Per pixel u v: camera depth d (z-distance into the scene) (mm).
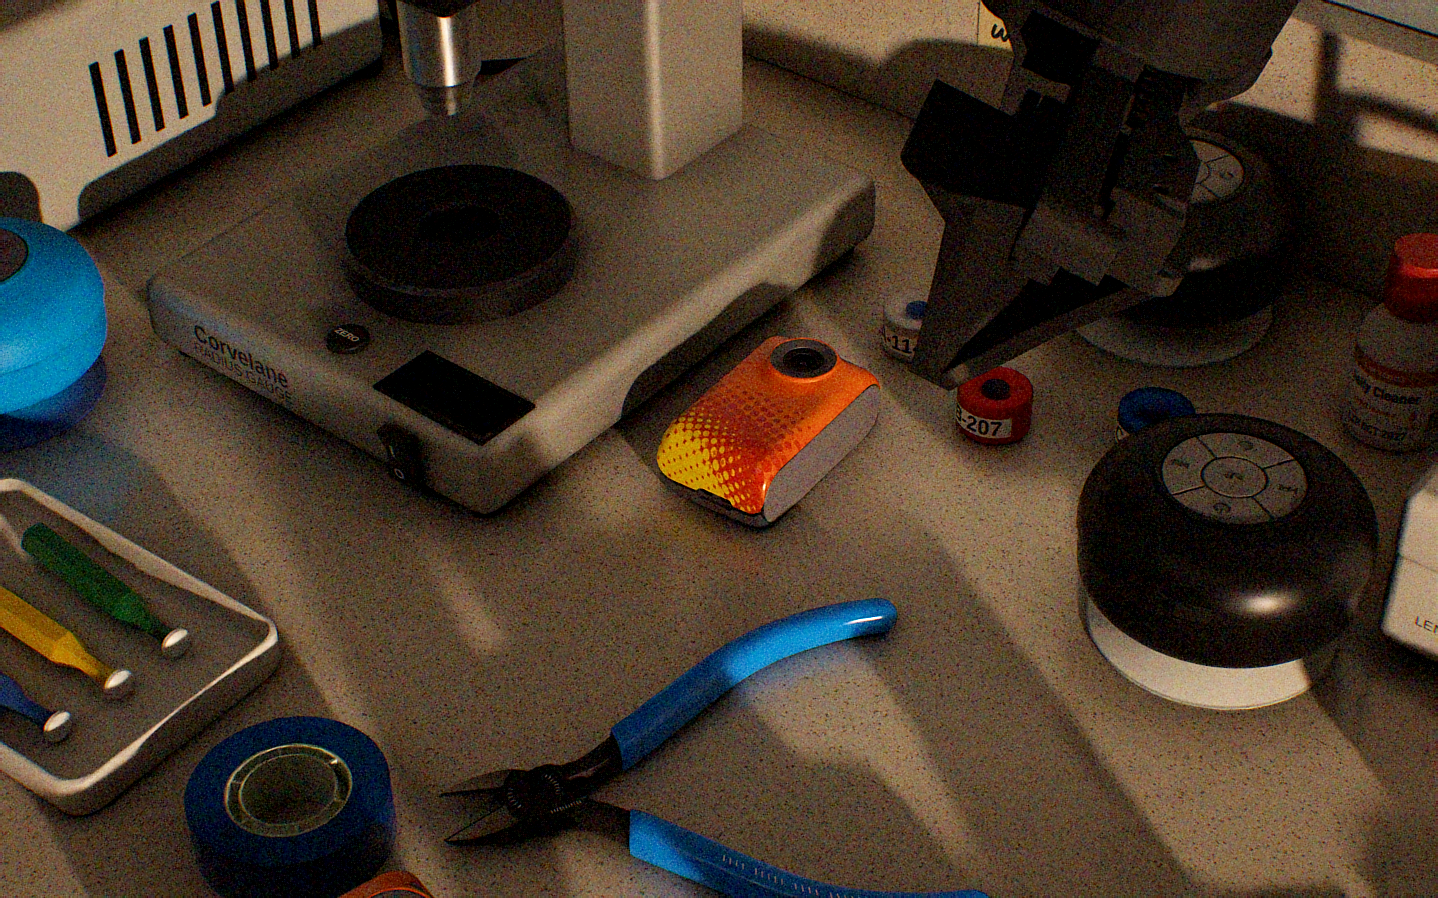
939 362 531
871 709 713
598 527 781
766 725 709
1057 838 672
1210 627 683
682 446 778
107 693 709
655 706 698
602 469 804
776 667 728
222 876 653
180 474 805
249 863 644
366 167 892
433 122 917
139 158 922
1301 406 825
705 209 866
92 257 909
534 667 730
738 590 755
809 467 786
